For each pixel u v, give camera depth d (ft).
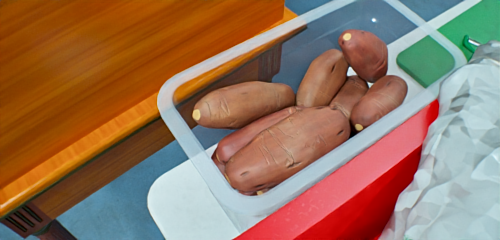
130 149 2.256
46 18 1.367
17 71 1.423
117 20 1.600
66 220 4.190
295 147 1.208
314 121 1.256
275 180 1.218
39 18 1.347
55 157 1.855
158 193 1.809
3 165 1.668
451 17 2.509
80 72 1.646
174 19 1.815
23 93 1.507
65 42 1.494
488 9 2.511
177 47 1.957
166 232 1.703
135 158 2.349
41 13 1.339
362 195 1.069
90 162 1.917
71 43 1.517
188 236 1.692
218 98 1.332
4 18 1.249
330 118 1.274
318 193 1.038
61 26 1.434
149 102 2.045
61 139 1.825
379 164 1.085
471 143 0.915
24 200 1.767
